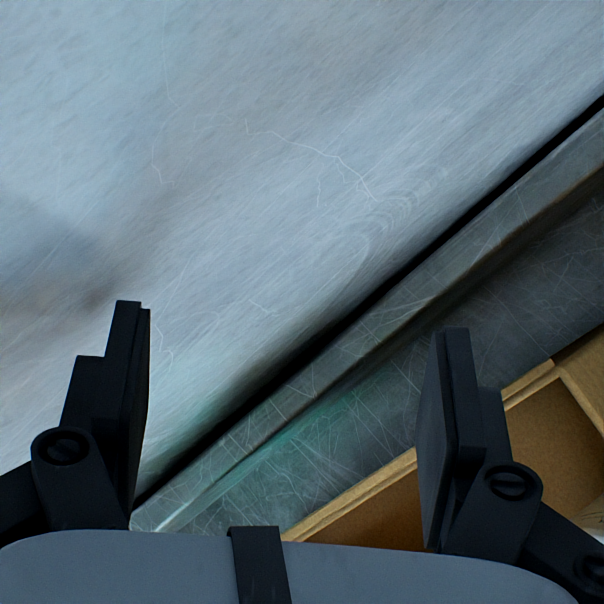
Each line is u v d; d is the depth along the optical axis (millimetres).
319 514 460
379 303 590
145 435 519
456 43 284
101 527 220
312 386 627
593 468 660
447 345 264
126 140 202
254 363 541
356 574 205
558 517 238
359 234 424
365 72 257
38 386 315
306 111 254
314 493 782
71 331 288
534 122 455
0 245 207
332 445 763
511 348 672
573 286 641
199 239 289
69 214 216
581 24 355
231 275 348
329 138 285
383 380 726
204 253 304
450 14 260
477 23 280
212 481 688
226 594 198
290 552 209
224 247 312
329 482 773
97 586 199
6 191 189
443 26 264
